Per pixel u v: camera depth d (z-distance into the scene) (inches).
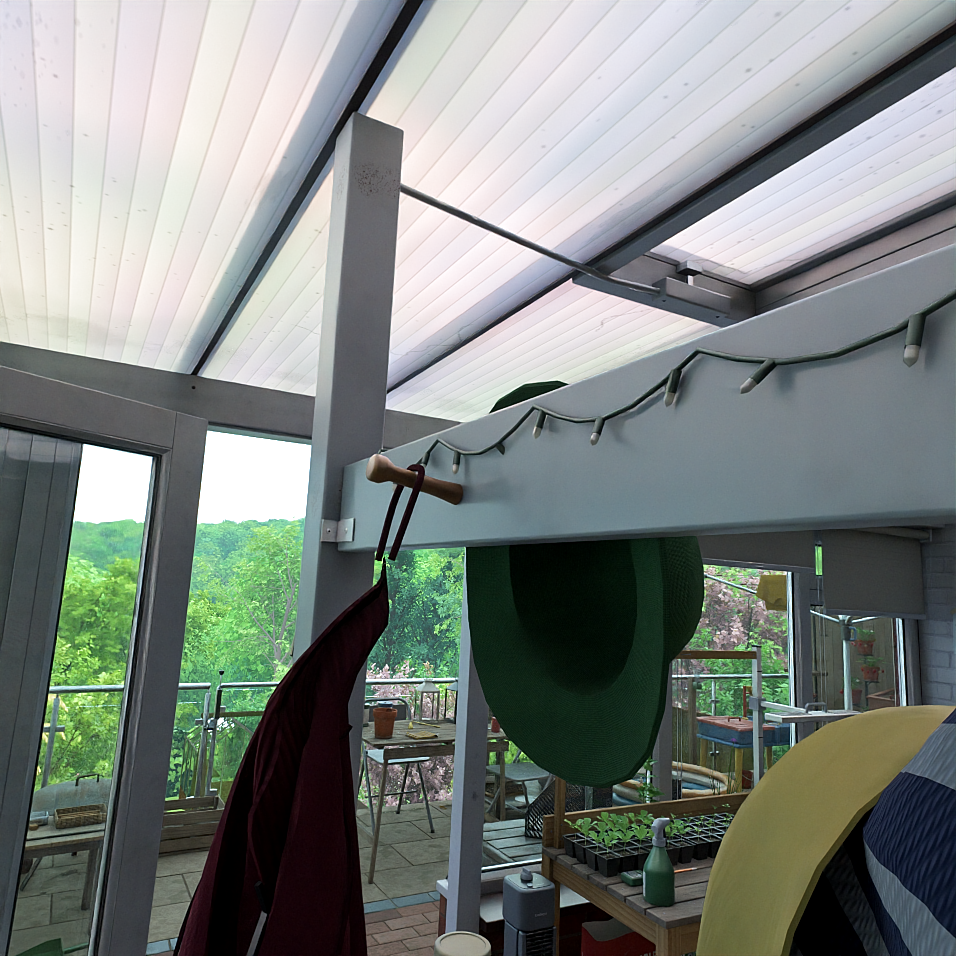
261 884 18.75
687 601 21.29
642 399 15.74
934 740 6.00
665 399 15.03
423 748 163.77
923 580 145.38
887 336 11.11
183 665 955.73
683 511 14.58
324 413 34.42
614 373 17.01
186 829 168.95
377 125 36.51
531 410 19.60
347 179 35.53
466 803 88.57
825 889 7.20
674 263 56.54
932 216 48.66
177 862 163.19
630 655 20.54
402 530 21.45
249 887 18.92
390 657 932.21
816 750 7.83
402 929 136.61
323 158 40.16
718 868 8.20
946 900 4.97
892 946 6.02
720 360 14.20
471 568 27.48
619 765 20.55
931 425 10.58
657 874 75.99
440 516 24.17
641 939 87.19
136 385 75.30
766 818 7.76
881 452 11.17
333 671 20.02
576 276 52.94
